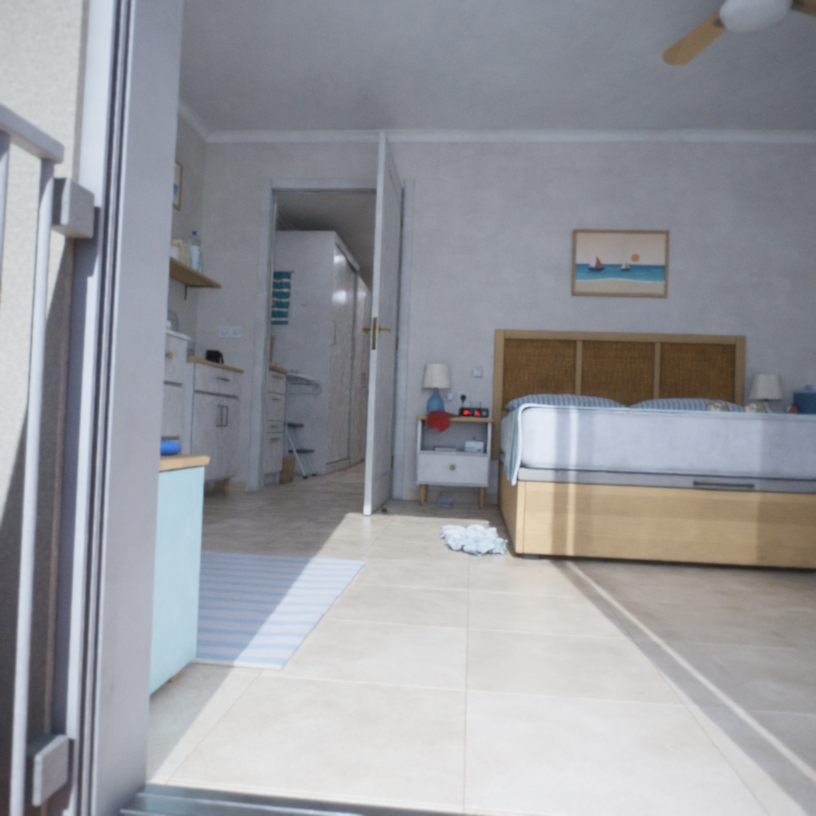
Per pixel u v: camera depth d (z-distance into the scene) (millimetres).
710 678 1388
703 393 4393
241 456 4715
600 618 1815
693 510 2525
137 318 834
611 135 4510
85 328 743
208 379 3892
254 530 3054
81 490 738
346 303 7354
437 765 989
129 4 794
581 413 2587
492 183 4600
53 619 733
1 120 586
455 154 4630
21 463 732
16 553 730
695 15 3215
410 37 3506
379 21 3375
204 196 4795
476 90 4033
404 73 3870
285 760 985
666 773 988
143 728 886
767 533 2497
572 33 3410
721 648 1590
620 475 2556
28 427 651
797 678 1403
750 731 1140
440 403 4434
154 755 983
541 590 2113
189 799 865
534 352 4506
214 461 4029
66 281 735
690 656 1524
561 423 2580
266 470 4960
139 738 875
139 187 825
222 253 4770
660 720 1173
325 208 6376
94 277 744
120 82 775
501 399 4503
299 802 869
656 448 2543
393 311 4412
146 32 826
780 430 2502
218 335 4748
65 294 734
